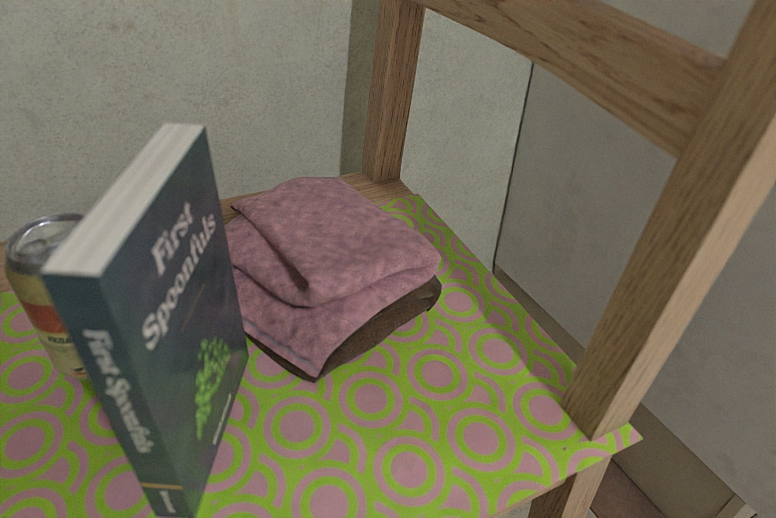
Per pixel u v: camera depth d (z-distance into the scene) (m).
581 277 0.830
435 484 0.366
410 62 0.576
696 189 0.289
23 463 0.366
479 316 0.486
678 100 0.296
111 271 0.225
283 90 0.636
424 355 0.450
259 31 0.585
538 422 0.405
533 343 0.465
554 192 0.830
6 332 0.451
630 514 0.823
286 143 0.677
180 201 0.288
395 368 0.439
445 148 0.809
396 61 0.568
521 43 0.418
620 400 0.373
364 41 0.650
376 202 0.617
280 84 0.630
